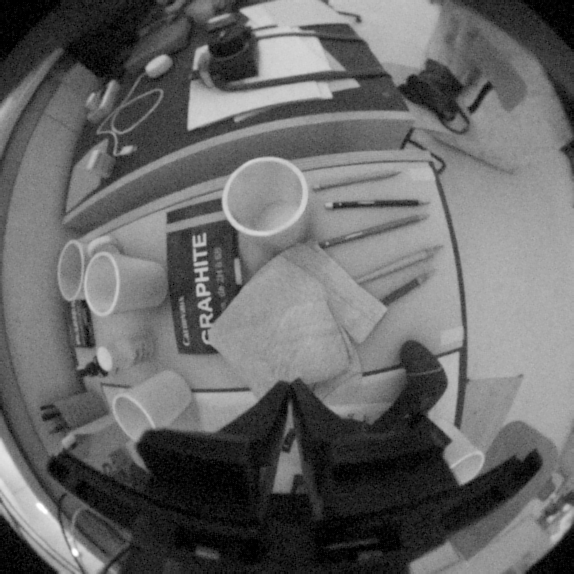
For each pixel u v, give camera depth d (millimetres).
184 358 291
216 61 233
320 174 273
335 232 272
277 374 109
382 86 262
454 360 258
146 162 299
